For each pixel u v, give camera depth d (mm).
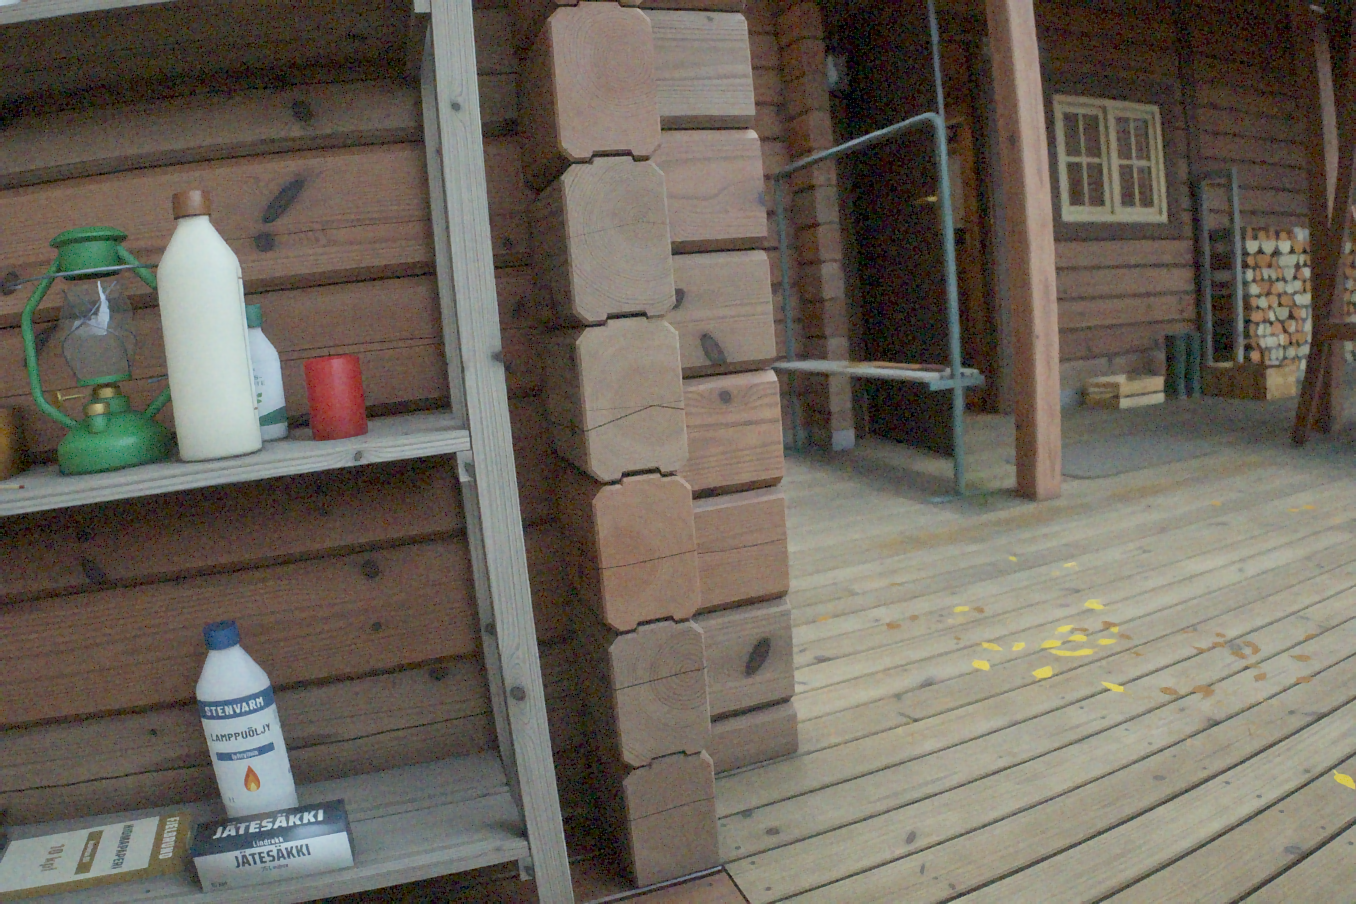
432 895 1005
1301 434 2929
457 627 1092
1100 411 4264
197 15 733
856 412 4088
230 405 782
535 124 938
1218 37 4665
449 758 1105
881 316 3841
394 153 993
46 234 872
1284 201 5019
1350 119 2511
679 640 953
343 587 1039
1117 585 1809
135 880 828
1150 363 4725
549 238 939
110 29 715
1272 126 4911
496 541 852
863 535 2440
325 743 1053
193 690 991
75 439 780
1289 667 1300
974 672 1494
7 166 845
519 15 955
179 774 995
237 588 996
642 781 964
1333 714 1124
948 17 3991
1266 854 860
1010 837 998
